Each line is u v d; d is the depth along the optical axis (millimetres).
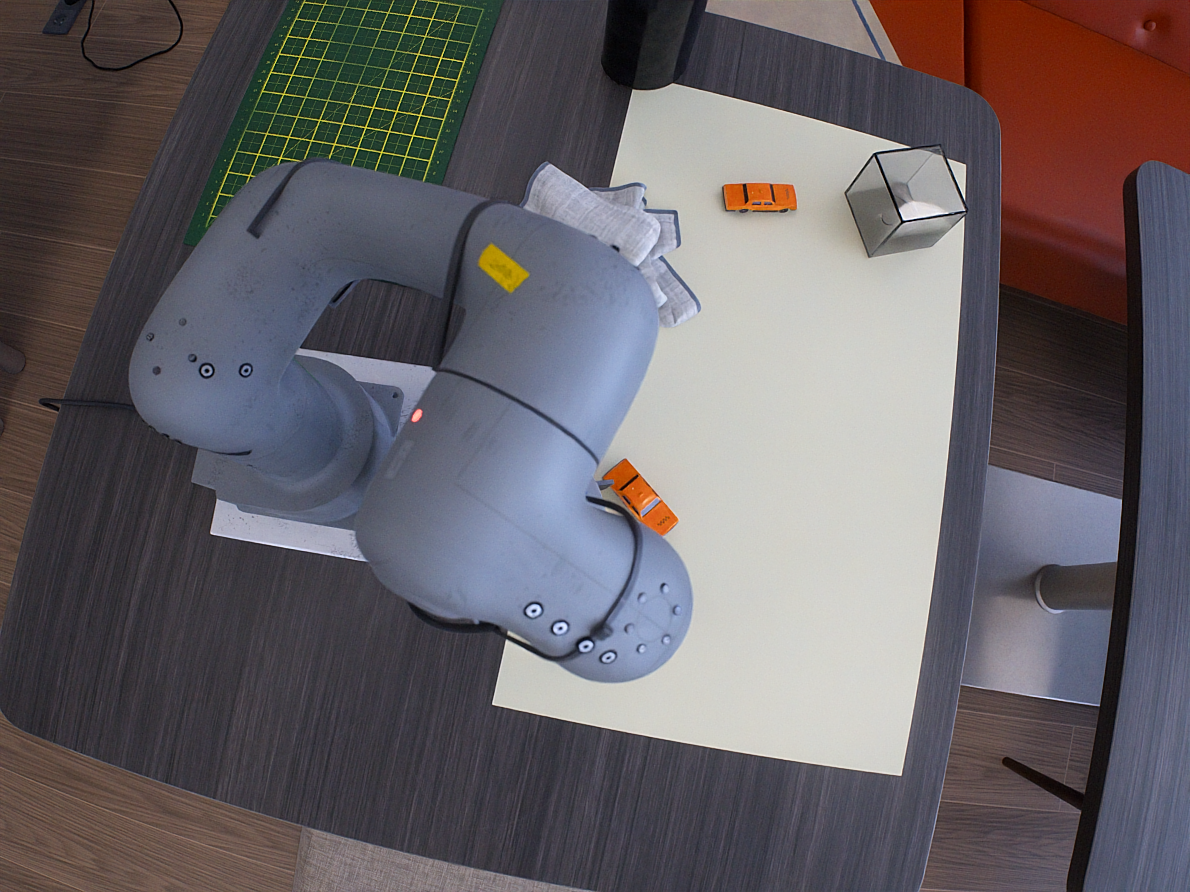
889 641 649
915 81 773
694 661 635
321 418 498
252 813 1255
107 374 648
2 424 1344
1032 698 1392
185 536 625
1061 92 1155
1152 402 718
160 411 359
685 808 610
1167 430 713
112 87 1521
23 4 1559
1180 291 749
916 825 618
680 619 330
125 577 614
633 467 650
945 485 682
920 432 690
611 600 301
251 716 600
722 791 615
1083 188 1115
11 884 1178
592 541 297
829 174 737
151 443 639
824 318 705
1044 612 1418
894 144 752
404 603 628
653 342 315
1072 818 1347
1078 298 1244
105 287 664
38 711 583
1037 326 1554
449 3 748
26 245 1433
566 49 747
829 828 614
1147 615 671
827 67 766
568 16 756
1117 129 1150
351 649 618
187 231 678
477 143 717
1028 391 1521
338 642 618
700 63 755
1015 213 1104
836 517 668
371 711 609
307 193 362
